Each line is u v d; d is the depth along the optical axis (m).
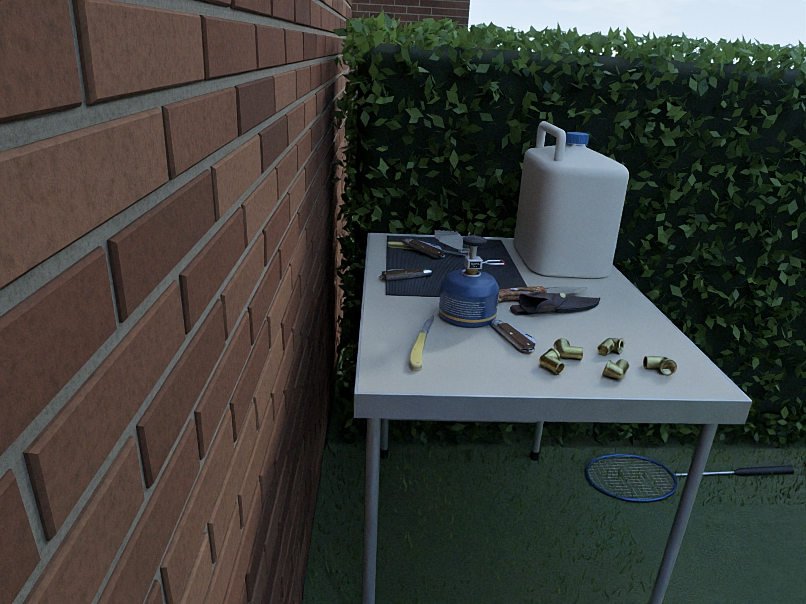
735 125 1.645
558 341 0.999
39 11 0.251
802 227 1.771
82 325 0.300
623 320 1.146
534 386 0.904
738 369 1.930
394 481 1.734
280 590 1.010
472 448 1.896
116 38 0.326
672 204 1.729
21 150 0.245
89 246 0.314
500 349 1.010
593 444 2.043
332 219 1.919
